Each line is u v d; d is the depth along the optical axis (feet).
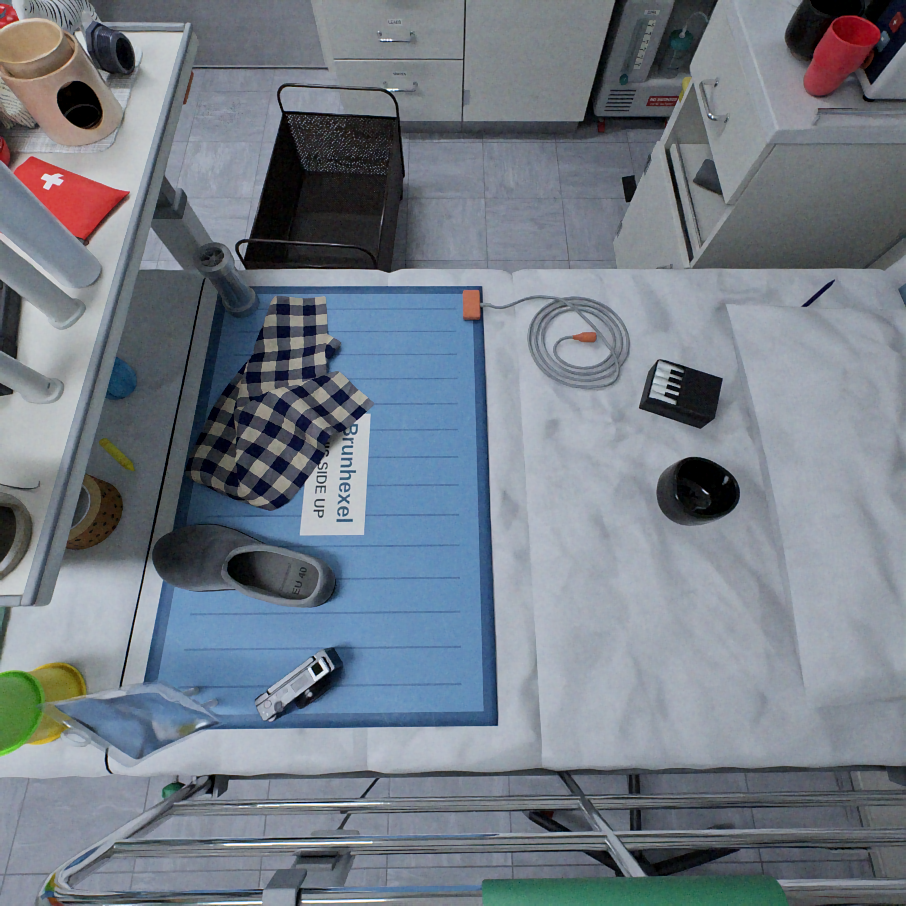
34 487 1.550
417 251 5.731
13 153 2.075
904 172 2.984
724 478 2.298
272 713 1.961
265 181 4.746
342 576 2.340
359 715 2.136
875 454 2.066
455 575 2.347
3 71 1.880
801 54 2.803
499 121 6.269
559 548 2.409
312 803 2.017
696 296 2.936
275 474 2.505
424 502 2.470
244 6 6.090
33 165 1.979
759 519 2.466
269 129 6.403
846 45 2.491
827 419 2.167
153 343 2.789
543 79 5.592
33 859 3.697
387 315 2.856
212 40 6.443
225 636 2.242
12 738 1.842
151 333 2.811
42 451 1.613
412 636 2.250
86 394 1.659
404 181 6.110
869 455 2.074
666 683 2.203
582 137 6.407
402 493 2.485
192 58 2.353
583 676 2.207
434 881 3.674
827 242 3.538
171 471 2.548
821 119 2.712
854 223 3.369
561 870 3.705
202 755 2.093
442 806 2.012
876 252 3.640
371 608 2.291
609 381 2.736
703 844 1.666
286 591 2.266
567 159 6.268
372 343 2.789
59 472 1.561
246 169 6.154
